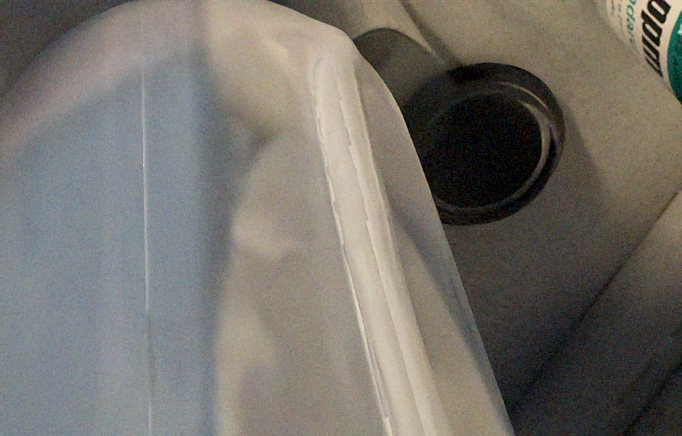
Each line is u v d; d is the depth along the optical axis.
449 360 0.176
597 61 0.495
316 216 0.181
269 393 0.137
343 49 0.215
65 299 0.151
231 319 0.144
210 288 0.147
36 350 0.146
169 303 0.144
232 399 0.132
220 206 0.163
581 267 0.542
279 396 0.138
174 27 0.206
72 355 0.141
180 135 0.176
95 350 0.140
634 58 0.498
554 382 0.555
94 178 0.172
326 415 0.142
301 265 0.167
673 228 0.527
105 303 0.147
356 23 0.411
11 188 0.185
